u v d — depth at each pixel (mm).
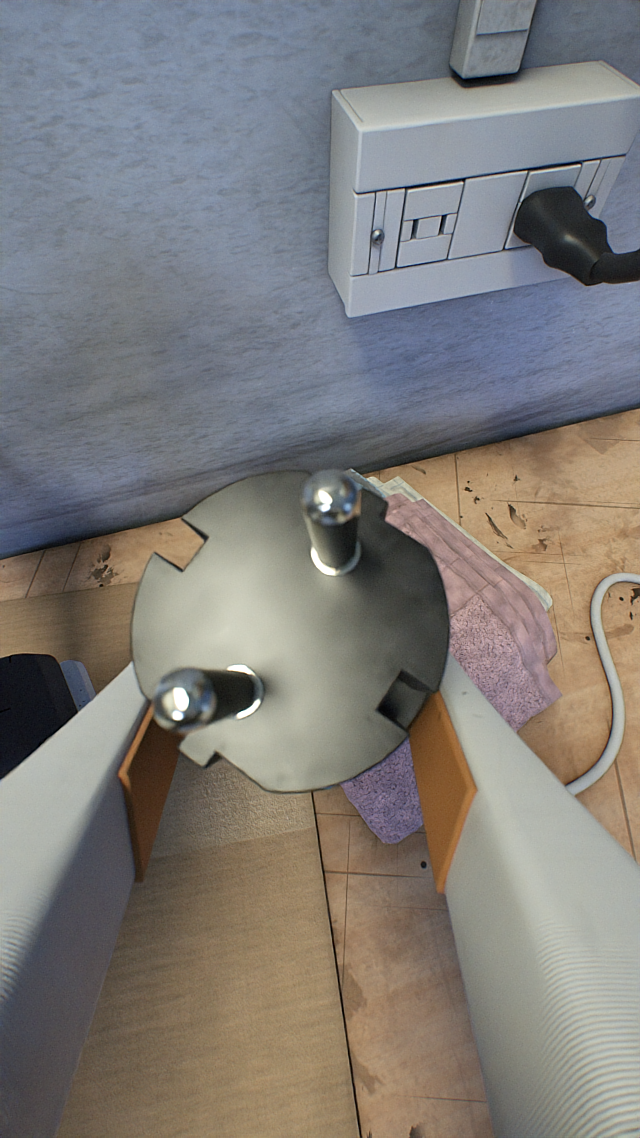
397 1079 224
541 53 195
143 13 155
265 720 52
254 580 55
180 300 236
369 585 55
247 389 294
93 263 211
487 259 225
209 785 278
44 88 162
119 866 59
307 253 235
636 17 194
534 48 193
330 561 51
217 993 235
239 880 257
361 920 252
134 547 357
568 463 401
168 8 155
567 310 316
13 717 183
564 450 407
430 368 324
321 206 219
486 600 279
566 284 298
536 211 200
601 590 338
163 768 73
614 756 287
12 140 171
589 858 50
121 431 293
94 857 51
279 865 260
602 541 365
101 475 318
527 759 63
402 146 175
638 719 303
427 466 397
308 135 195
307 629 54
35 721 188
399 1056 228
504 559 356
